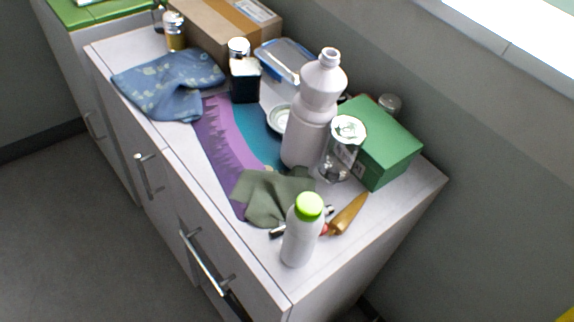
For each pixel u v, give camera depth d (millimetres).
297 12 956
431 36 694
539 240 712
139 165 807
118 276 1436
